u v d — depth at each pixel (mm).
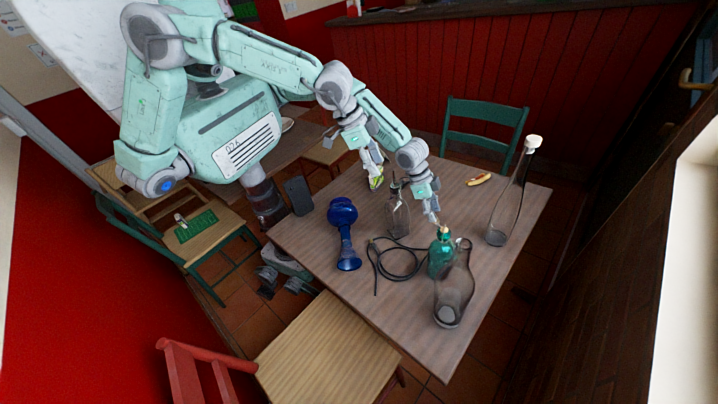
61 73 1927
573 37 1397
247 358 1356
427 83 2124
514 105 1796
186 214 2399
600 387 429
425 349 575
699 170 553
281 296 1588
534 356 932
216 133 731
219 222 1492
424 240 791
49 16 553
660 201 562
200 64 642
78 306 576
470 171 987
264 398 1180
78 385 417
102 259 887
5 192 699
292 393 806
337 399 774
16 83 1797
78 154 2159
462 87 1955
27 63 1799
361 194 1004
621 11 1235
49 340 439
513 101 1784
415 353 573
